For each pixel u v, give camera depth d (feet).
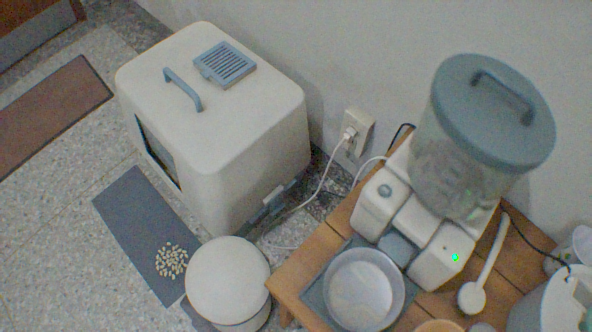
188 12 3.931
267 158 2.750
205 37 3.086
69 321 2.828
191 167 2.364
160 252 3.235
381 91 2.513
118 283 3.079
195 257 2.412
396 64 2.258
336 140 3.319
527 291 1.832
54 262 3.116
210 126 2.538
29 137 3.901
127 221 3.406
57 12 4.785
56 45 4.923
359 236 1.981
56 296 2.937
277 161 2.897
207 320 2.232
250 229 3.385
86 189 3.587
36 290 2.939
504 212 2.101
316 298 1.784
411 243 1.736
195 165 2.356
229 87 2.753
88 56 4.765
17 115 4.091
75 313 2.876
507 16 1.508
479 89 1.290
